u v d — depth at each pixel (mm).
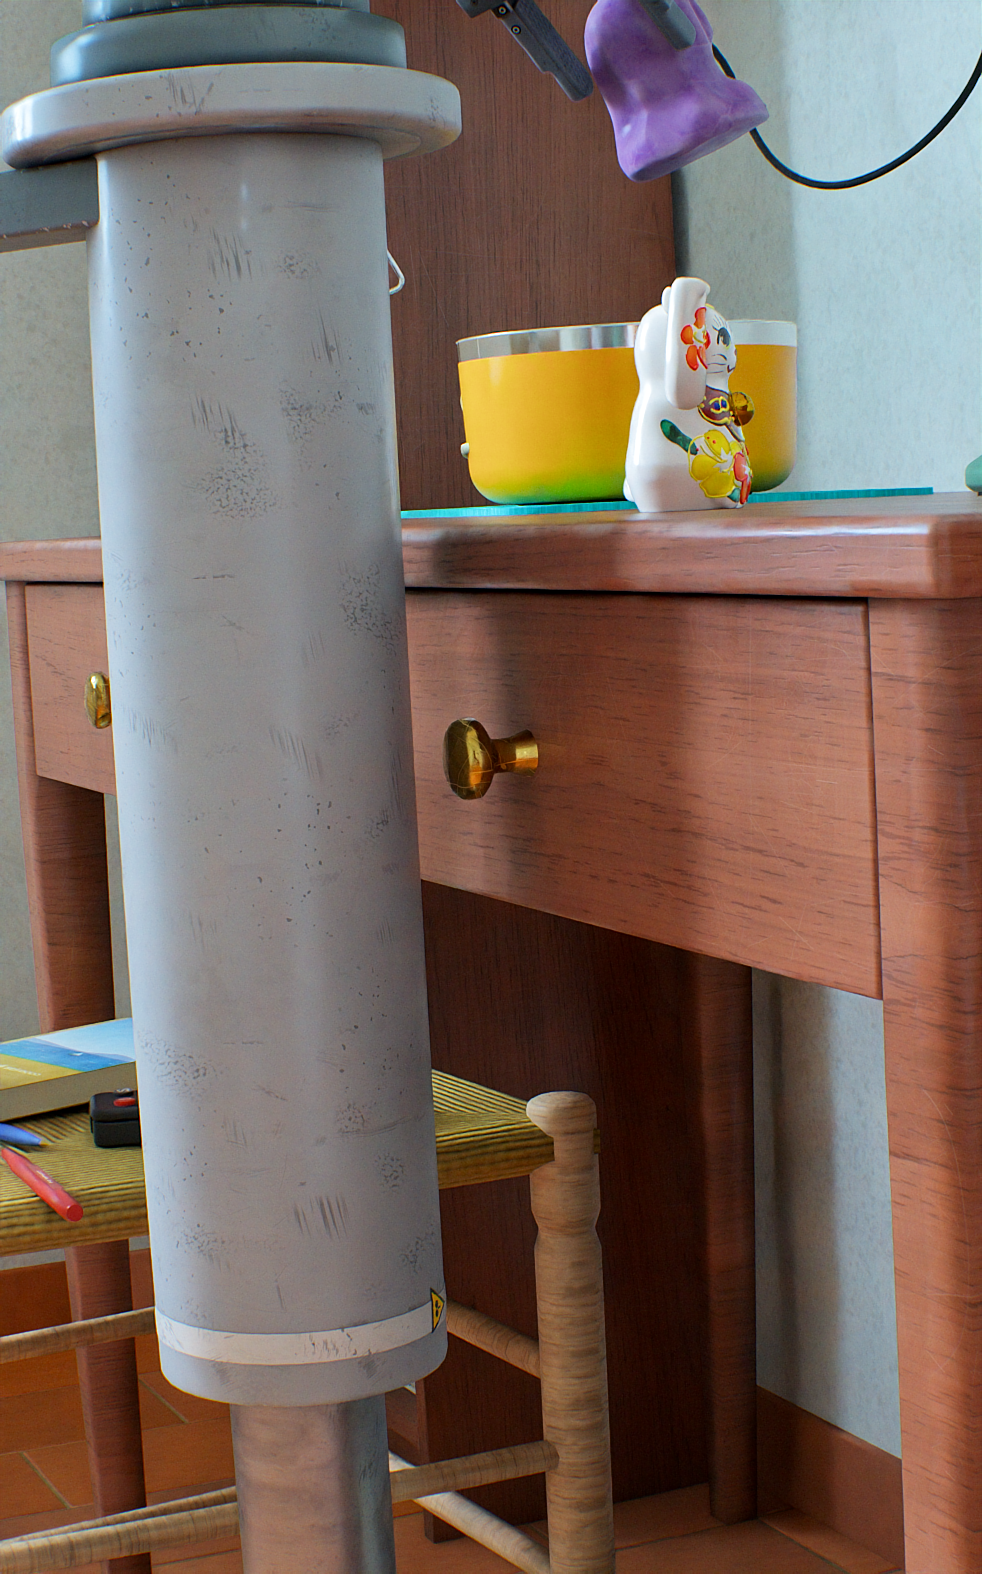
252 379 974
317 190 978
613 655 963
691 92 1551
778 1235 2006
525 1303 1990
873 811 817
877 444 1791
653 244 1975
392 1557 1070
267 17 952
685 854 927
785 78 1848
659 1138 2029
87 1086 1457
